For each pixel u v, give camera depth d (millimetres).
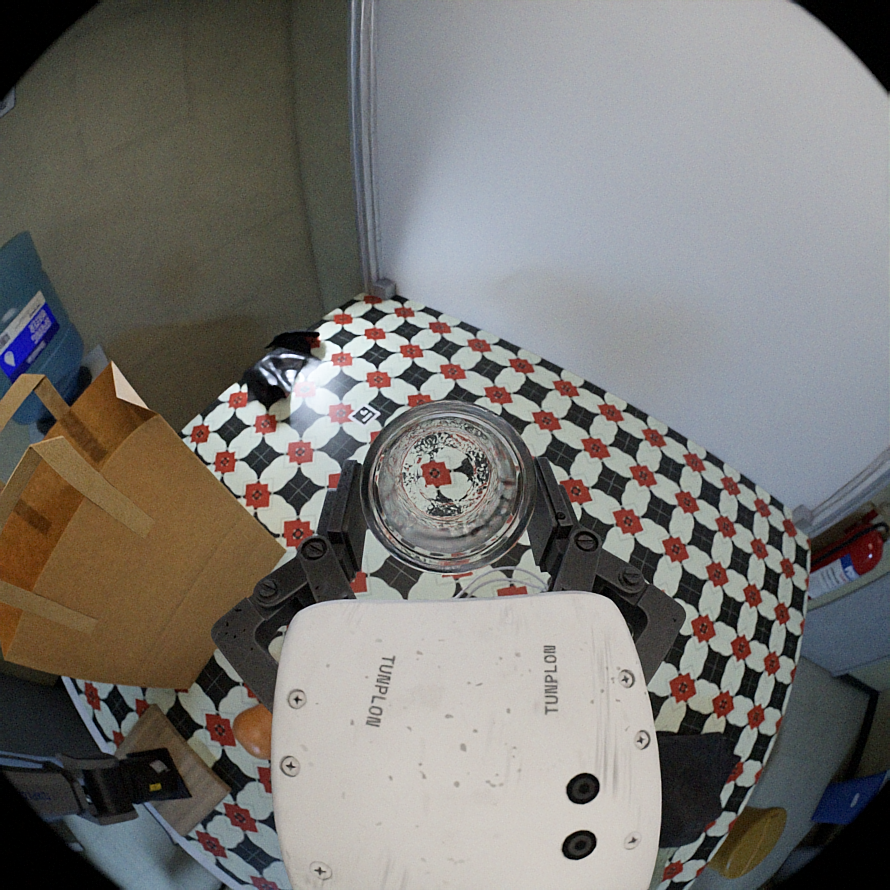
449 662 73
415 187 559
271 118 685
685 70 187
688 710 308
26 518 156
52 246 362
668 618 94
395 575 429
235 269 949
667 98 236
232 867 126
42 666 92
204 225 757
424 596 415
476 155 455
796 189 204
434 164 503
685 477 538
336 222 1016
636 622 101
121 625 188
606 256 468
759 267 318
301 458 523
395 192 589
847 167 117
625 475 536
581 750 52
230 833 171
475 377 645
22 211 219
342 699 63
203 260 826
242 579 359
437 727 59
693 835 150
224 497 292
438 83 373
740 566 435
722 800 193
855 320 237
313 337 671
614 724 57
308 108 699
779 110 141
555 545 121
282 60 541
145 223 587
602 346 587
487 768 50
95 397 217
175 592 254
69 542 135
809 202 201
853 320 240
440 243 630
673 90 221
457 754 53
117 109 282
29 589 144
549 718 60
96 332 612
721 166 261
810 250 243
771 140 183
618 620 82
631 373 586
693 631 380
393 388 618
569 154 379
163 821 141
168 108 406
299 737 54
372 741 55
